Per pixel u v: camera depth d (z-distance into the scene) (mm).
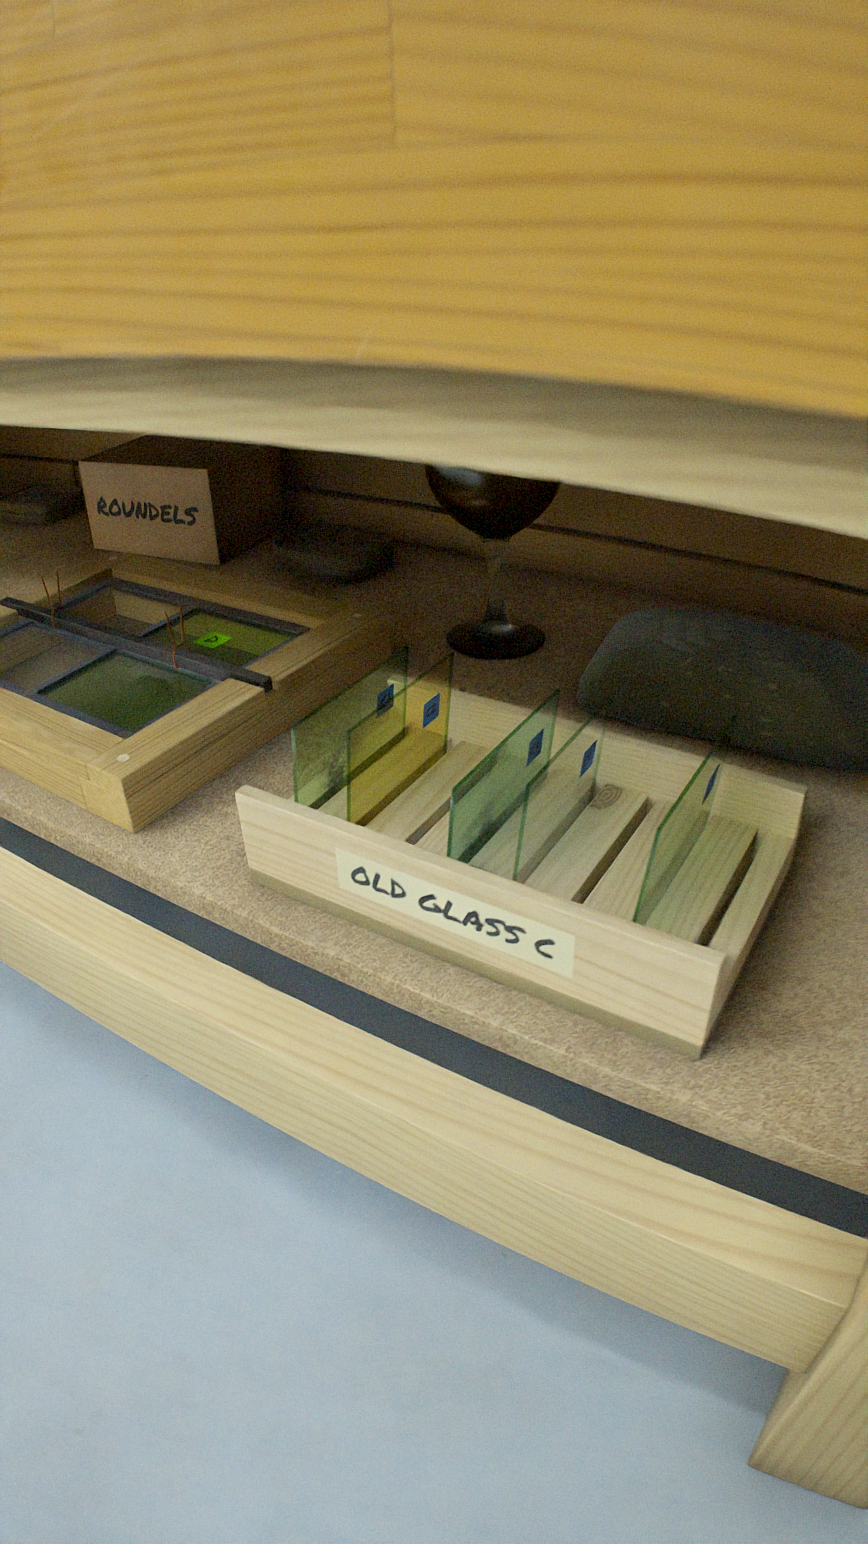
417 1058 446
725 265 159
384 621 727
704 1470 410
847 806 572
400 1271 522
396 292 196
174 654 671
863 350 154
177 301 227
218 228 210
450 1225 547
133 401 280
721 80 140
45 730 598
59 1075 645
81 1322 487
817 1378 335
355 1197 565
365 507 981
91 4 191
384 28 164
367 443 244
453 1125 413
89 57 200
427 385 226
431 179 178
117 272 232
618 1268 391
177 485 909
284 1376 465
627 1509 396
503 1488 410
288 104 183
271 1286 513
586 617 809
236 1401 451
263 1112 492
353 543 910
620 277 170
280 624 736
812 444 186
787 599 792
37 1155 586
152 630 739
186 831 571
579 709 679
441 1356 476
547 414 214
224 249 212
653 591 858
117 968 499
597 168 161
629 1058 419
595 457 214
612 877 475
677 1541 379
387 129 176
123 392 281
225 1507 400
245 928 513
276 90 183
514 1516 397
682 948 392
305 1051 451
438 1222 549
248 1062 470
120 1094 632
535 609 825
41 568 966
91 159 217
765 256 154
